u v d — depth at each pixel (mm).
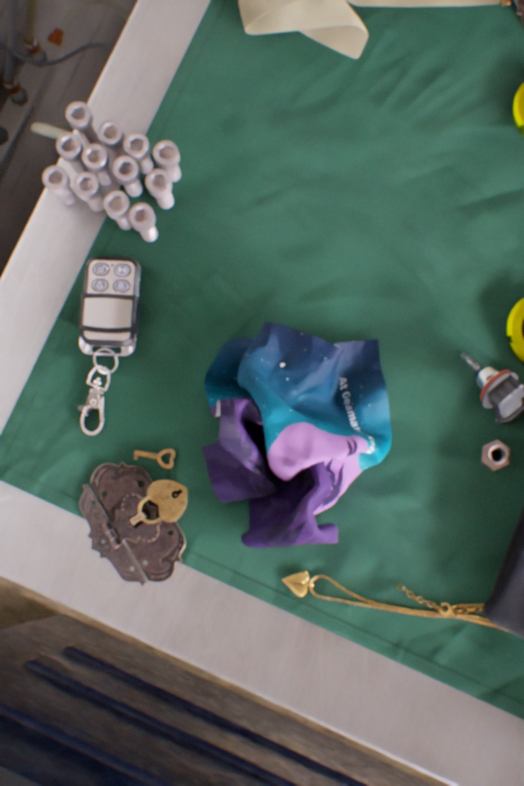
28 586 766
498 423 776
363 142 811
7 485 777
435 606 753
